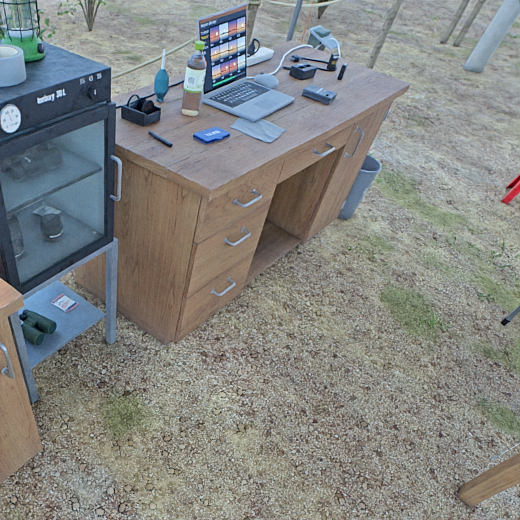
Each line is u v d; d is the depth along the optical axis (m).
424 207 2.653
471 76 4.101
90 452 1.587
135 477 1.549
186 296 1.542
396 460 1.642
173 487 1.538
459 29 4.947
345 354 1.901
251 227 1.552
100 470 1.554
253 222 1.535
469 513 1.543
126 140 1.244
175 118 1.351
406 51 4.393
